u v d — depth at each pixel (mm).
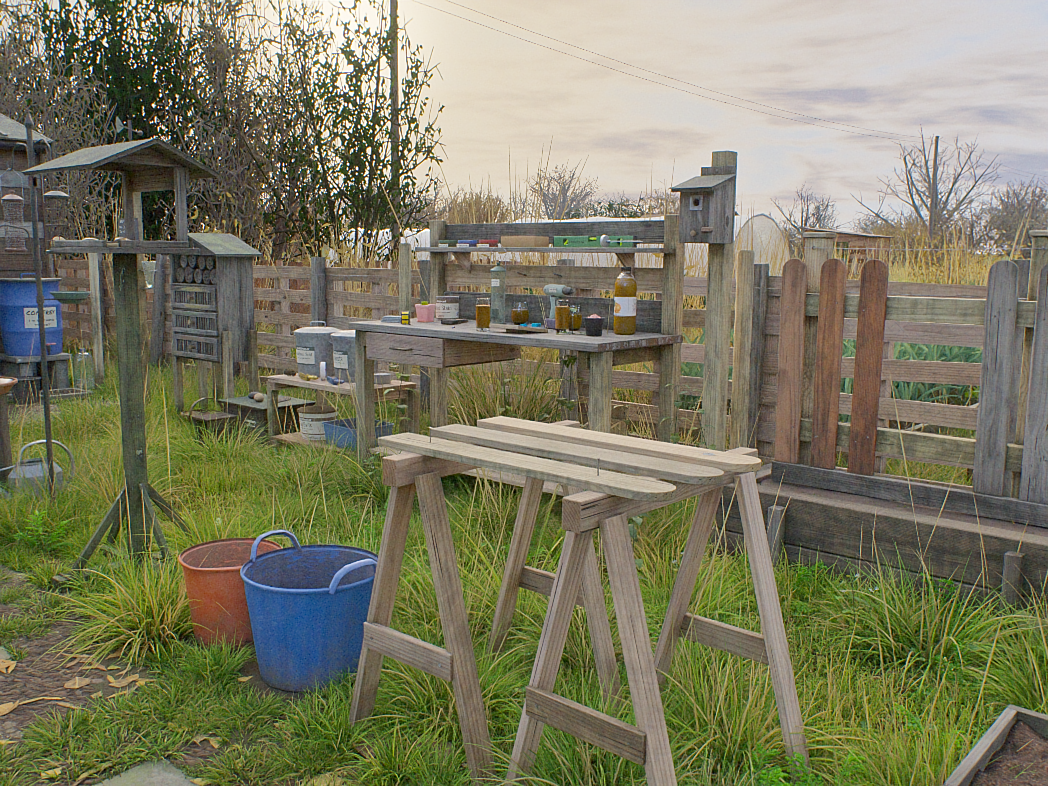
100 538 3340
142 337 6354
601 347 3628
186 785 2068
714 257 3809
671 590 3077
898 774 1996
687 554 2171
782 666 2060
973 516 3108
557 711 1819
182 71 16267
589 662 2664
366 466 4658
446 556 2048
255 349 6064
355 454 4925
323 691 2482
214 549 2962
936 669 2655
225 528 3808
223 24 16463
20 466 4204
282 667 2495
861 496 3333
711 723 2149
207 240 5953
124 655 2735
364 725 2306
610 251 4043
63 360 7878
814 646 2835
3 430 4342
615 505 1753
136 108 16552
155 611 2765
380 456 4315
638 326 4174
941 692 2387
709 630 2213
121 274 3278
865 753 2040
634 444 2096
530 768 1970
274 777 2097
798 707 2082
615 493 1717
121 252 3076
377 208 16376
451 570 2053
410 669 2531
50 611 3062
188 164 3213
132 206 3488
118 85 15564
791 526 3269
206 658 2701
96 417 5796
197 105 17051
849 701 2351
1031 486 2991
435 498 2051
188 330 6131
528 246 4371
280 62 16973
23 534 3521
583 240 4279
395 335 4377
